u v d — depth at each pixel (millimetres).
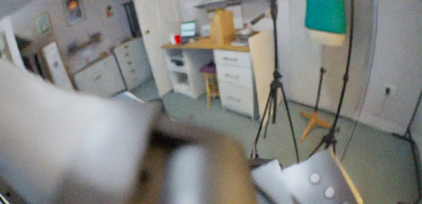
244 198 51
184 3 2391
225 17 1504
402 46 633
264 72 1523
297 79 1633
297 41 1440
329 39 888
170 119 70
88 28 2612
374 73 981
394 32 660
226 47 1492
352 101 1222
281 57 1740
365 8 776
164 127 65
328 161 90
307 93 1604
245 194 53
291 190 92
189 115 2060
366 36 879
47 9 1843
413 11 395
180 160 60
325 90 1426
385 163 775
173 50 2459
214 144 68
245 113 1817
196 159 60
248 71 1456
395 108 867
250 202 52
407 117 750
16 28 1437
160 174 57
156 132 64
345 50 1096
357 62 1045
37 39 1863
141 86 3278
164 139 66
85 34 2602
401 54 668
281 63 1776
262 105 1567
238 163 65
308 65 1462
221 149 67
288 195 79
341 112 1361
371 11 777
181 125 70
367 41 889
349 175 890
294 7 1287
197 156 61
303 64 1502
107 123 51
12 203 80
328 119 1443
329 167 86
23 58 1304
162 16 2308
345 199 65
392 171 681
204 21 2305
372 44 899
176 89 2688
